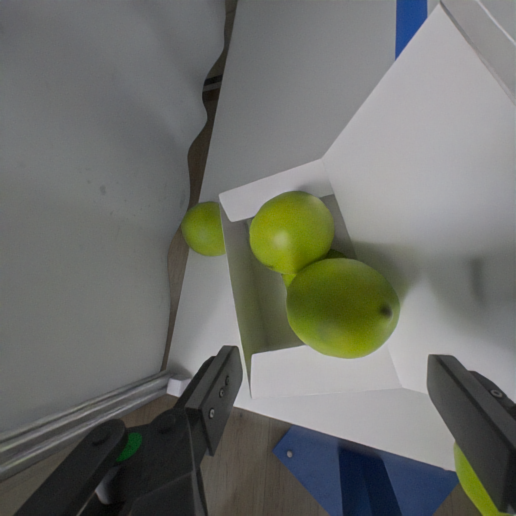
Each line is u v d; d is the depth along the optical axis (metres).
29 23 0.167
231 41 0.396
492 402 0.062
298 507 0.780
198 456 0.071
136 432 0.071
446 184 0.110
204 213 0.244
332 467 0.767
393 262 0.142
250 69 0.364
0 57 0.143
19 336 0.157
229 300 0.279
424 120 0.117
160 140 0.298
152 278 0.286
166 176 0.292
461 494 0.665
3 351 0.149
